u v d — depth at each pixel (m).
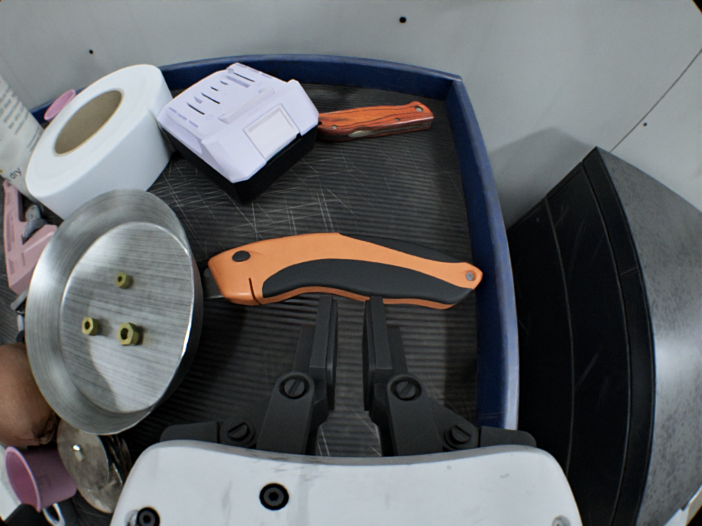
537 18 0.171
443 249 0.182
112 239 0.153
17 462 0.063
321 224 0.182
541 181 0.416
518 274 0.425
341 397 0.144
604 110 0.242
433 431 0.063
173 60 0.249
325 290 0.157
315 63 0.217
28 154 0.132
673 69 0.128
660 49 0.119
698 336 0.156
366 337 0.100
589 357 0.241
